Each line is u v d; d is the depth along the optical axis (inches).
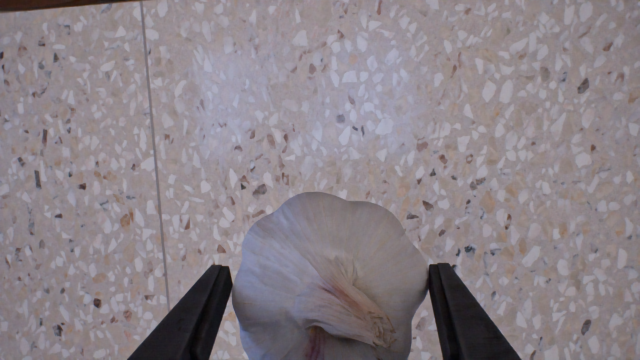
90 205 11.63
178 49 10.76
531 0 9.59
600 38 9.51
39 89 11.38
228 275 4.57
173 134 11.07
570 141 9.87
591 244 10.11
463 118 10.11
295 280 3.85
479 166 10.20
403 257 4.18
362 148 10.50
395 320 4.03
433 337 10.89
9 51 11.35
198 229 11.32
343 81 10.35
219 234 11.26
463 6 9.79
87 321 12.11
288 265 3.94
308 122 10.58
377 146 10.44
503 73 9.86
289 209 4.28
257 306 3.96
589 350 10.43
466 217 10.39
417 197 10.48
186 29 10.67
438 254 10.60
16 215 11.96
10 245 12.11
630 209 9.90
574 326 10.41
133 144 11.24
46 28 11.13
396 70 10.16
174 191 11.27
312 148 10.65
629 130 9.68
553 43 9.65
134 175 11.35
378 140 10.42
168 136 11.09
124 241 11.64
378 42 10.13
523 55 9.76
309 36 10.31
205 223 11.27
